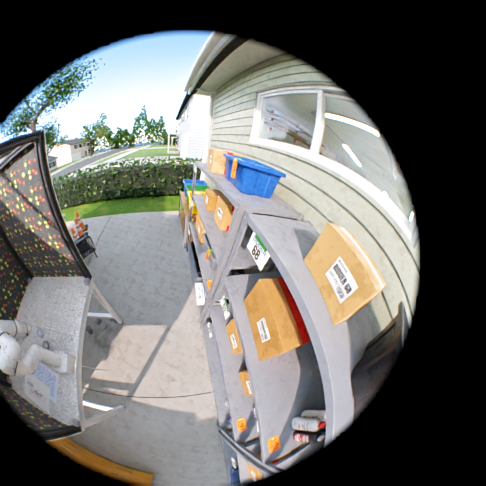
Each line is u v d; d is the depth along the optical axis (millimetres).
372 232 236
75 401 328
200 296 1623
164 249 2417
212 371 1112
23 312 565
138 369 1166
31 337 477
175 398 986
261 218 544
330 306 250
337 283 236
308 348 526
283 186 809
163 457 396
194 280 1859
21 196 361
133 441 518
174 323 1583
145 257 2260
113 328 1441
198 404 948
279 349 404
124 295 1765
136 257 2245
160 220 3034
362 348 142
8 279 491
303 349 528
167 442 577
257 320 591
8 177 230
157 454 424
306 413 228
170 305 1740
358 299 159
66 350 526
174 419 807
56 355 409
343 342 182
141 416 786
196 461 366
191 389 1068
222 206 1087
